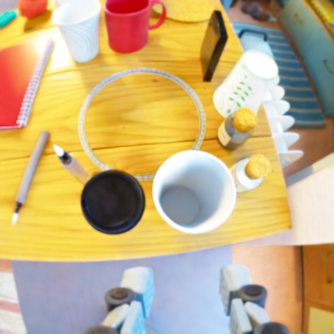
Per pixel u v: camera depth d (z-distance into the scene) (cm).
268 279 103.2
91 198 21.5
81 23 28.7
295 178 78.4
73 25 28.4
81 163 33.0
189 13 44.6
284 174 120.8
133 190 22.4
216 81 40.0
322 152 129.0
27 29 40.3
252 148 37.0
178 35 42.7
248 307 7.2
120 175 22.4
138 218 22.2
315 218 29.8
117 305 7.8
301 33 141.4
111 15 30.8
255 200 34.5
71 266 39.9
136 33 35.4
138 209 21.8
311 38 132.1
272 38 154.2
